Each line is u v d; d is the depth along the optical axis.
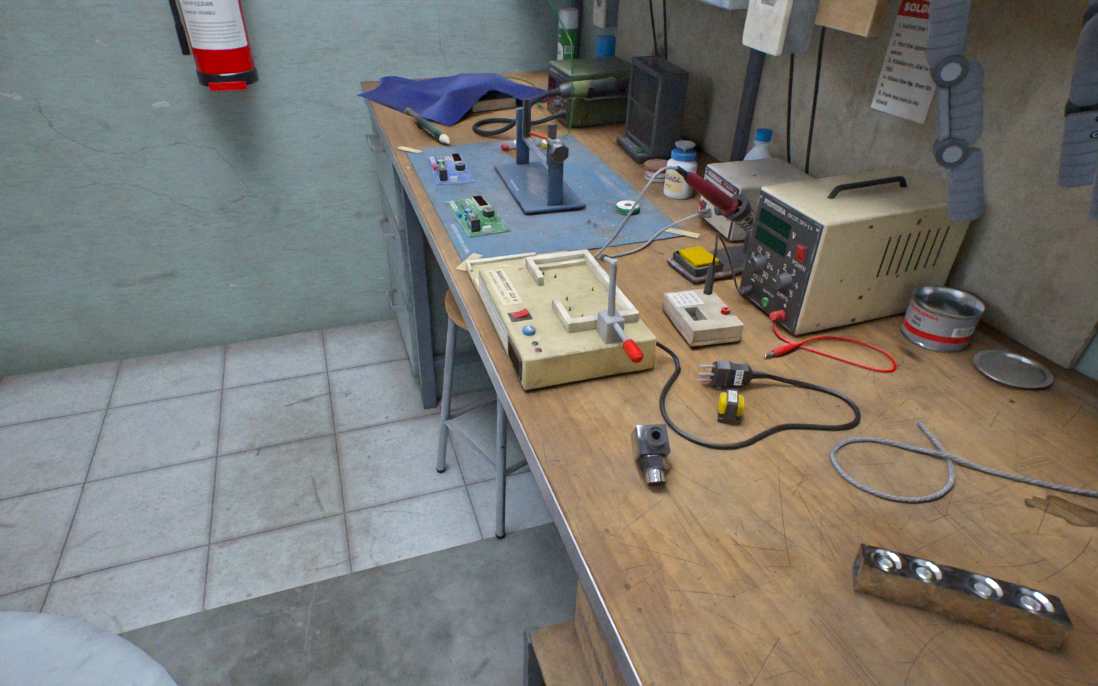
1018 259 0.905
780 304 0.936
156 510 1.804
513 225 1.220
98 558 1.682
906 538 0.651
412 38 2.090
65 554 1.694
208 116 2.039
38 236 2.080
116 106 1.961
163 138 2.035
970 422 0.789
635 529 0.654
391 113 1.782
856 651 0.557
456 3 2.076
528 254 1.093
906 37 1.010
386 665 1.456
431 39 2.108
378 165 2.123
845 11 0.760
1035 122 0.865
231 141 2.092
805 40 0.813
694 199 1.327
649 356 0.847
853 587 0.603
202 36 1.791
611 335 0.819
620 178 1.413
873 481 0.710
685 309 0.937
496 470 1.638
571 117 1.610
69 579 1.637
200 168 2.107
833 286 0.896
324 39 2.022
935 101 0.982
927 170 1.009
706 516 0.668
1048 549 0.647
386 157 1.864
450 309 1.526
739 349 0.905
